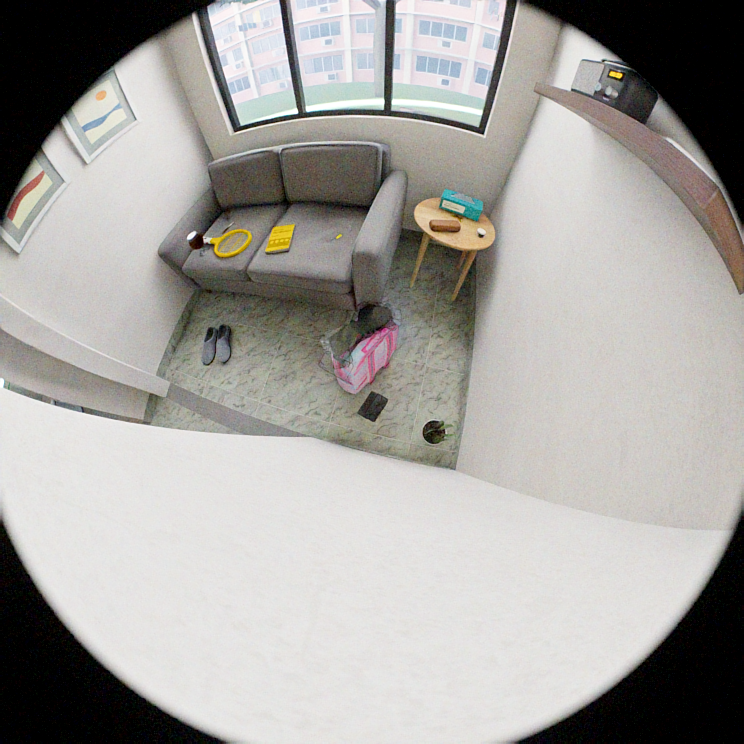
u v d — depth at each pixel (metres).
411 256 1.518
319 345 1.317
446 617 0.064
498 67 0.293
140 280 0.883
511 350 0.770
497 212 1.040
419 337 1.328
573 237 0.421
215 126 0.715
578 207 0.373
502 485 0.599
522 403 0.626
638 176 0.130
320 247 0.997
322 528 0.152
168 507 0.089
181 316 1.321
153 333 1.101
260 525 0.124
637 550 0.071
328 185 0.976
